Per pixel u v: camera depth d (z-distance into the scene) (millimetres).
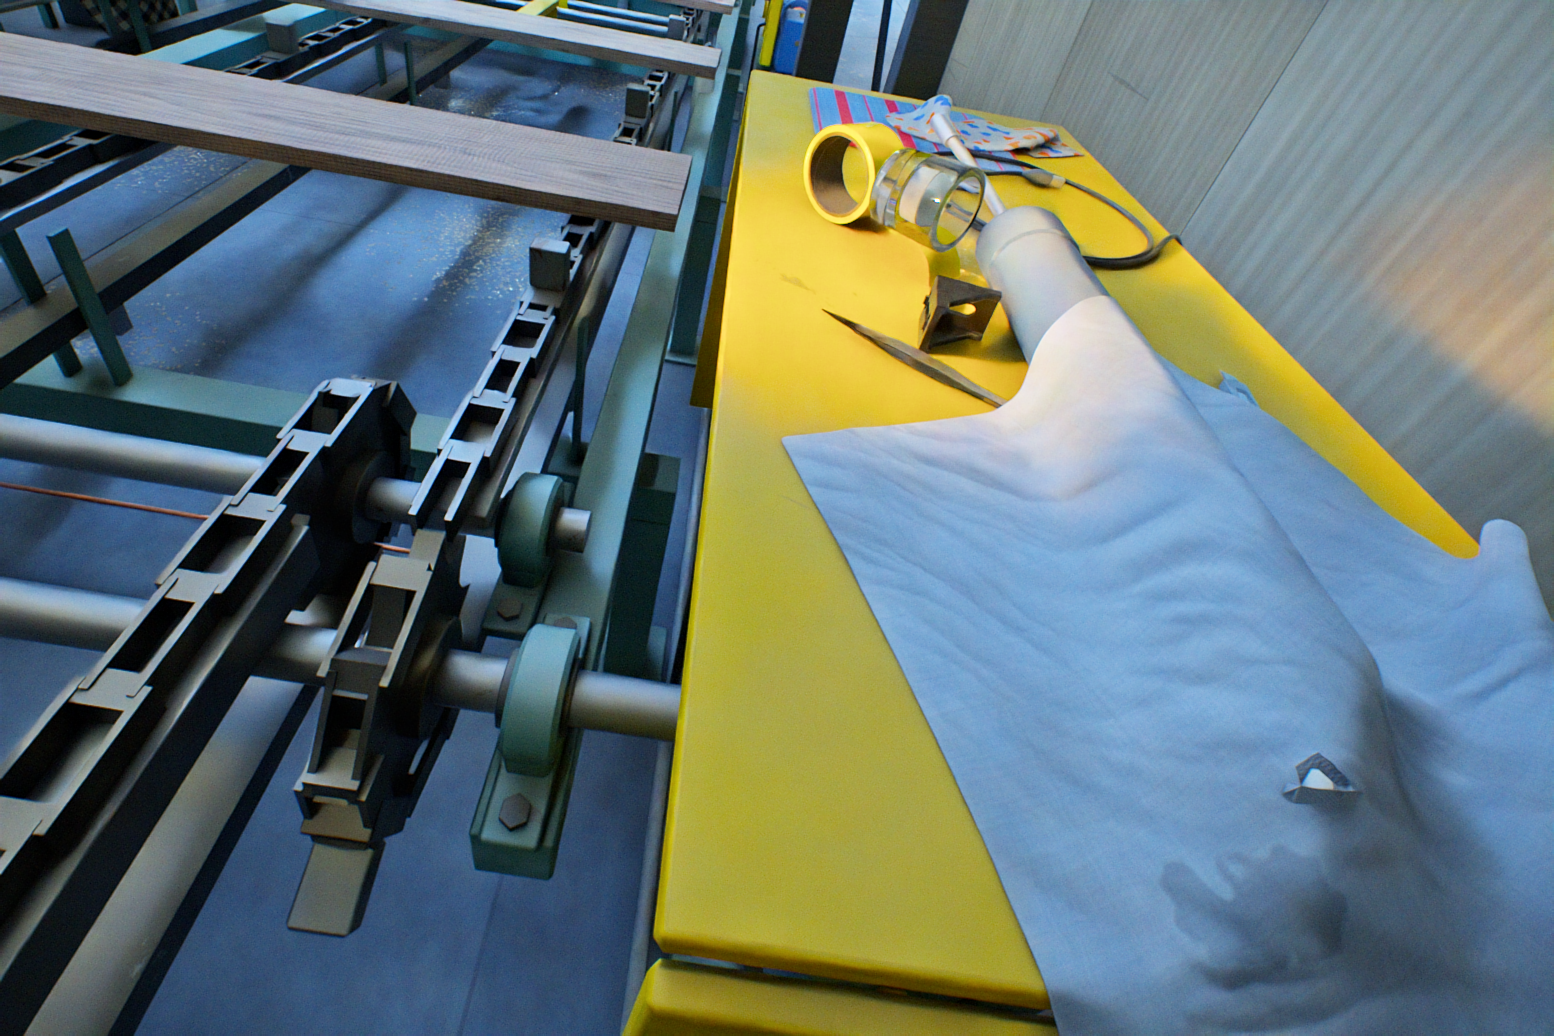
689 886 191
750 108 745
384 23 1504
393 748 479
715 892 191
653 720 497
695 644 249
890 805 216
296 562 504
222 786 499
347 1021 852
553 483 620
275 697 551
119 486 1394
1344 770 197
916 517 311
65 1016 400
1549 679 257
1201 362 462
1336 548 333
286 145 876
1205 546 256
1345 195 1481
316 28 1703
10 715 1054
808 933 187
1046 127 864
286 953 892
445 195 2571
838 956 185
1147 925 195
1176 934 192
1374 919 188
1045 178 679
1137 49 2353
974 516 317
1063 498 322
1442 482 1201
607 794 1091
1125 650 256
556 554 669
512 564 599
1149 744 229
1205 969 187
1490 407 1149
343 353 1806
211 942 890
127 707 378
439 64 1807
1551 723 246
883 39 2319
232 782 502
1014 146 753
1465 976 194
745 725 228
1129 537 281
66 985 410
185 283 1935
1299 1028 183
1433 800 233
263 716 539
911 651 258
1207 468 280
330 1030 844
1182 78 2090
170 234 1023
